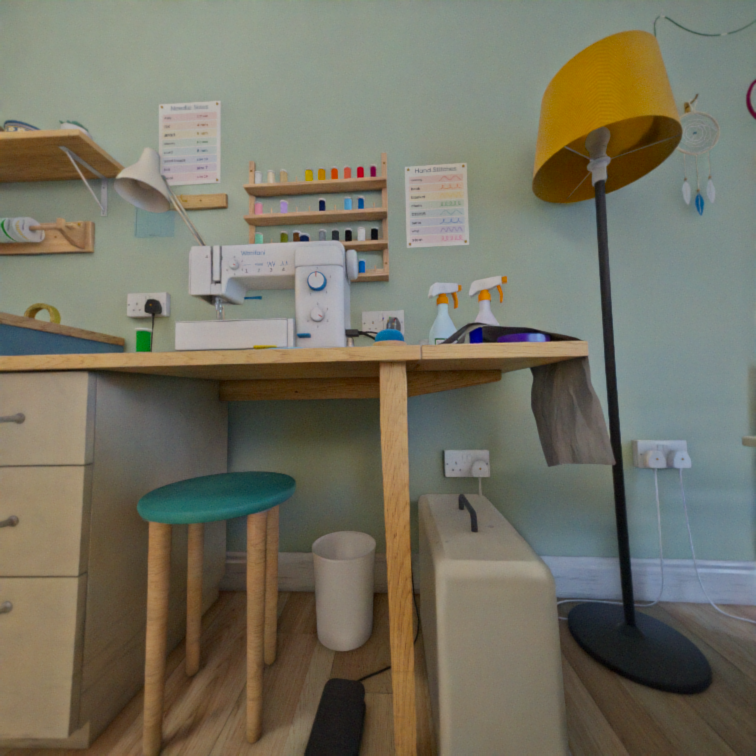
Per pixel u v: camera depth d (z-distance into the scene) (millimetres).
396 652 571
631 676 746
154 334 1202
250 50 1249
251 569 641
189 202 1207
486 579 567
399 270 1159
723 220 1100
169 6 1282
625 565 857
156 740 606
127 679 717
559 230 1132
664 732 639
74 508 610
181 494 694
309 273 746
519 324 1120
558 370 649
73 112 1280
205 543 989
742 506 1041
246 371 753
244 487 736
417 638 877
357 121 1205
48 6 1314
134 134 1258
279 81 1234
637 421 1076
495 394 1110
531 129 1161
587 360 555
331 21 1236
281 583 1101
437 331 872
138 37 1282
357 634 847
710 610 983
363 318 1131
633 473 1067
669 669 752
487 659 556
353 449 1129
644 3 1163
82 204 1253
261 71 1241
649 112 769
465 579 569
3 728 592
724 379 1068
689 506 1050
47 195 1265
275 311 1179
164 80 1264
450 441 1110
